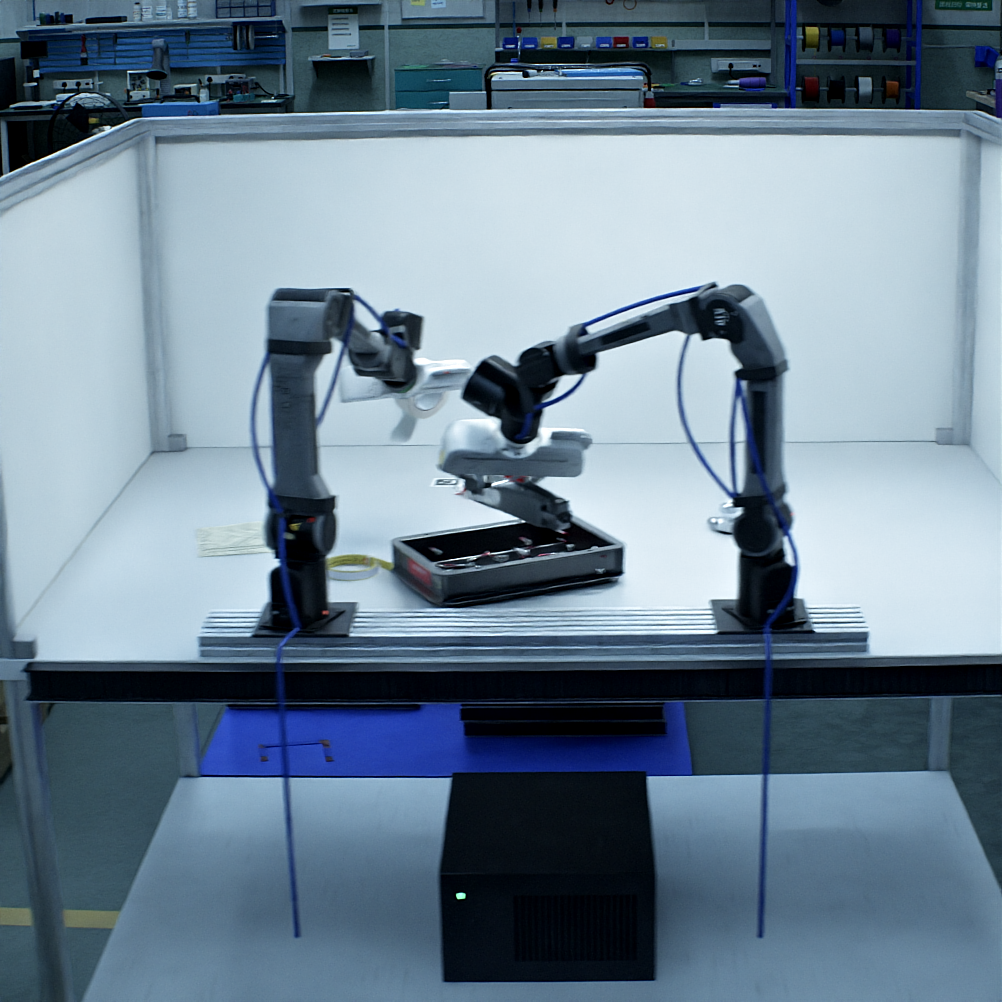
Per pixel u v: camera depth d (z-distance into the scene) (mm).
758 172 3499
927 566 2917
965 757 4394
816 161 3494
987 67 13697
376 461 3521
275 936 3146
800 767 4358
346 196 3505
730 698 2540
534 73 7801
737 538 2551
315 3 13428
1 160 13363
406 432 3066
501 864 2983
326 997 2959
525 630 2577
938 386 3608
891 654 2561
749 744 4487
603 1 13582
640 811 3165
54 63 13628
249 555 2990
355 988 2986
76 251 3024
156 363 3561
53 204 2879
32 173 2651
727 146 3486
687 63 13700
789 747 4467
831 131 3480
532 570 2790
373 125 3441
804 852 3438
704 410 3618
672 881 3337
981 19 13604
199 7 13583
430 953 3096
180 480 3408
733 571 2903
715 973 3029
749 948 3105
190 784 3725
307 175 3494
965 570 2897
